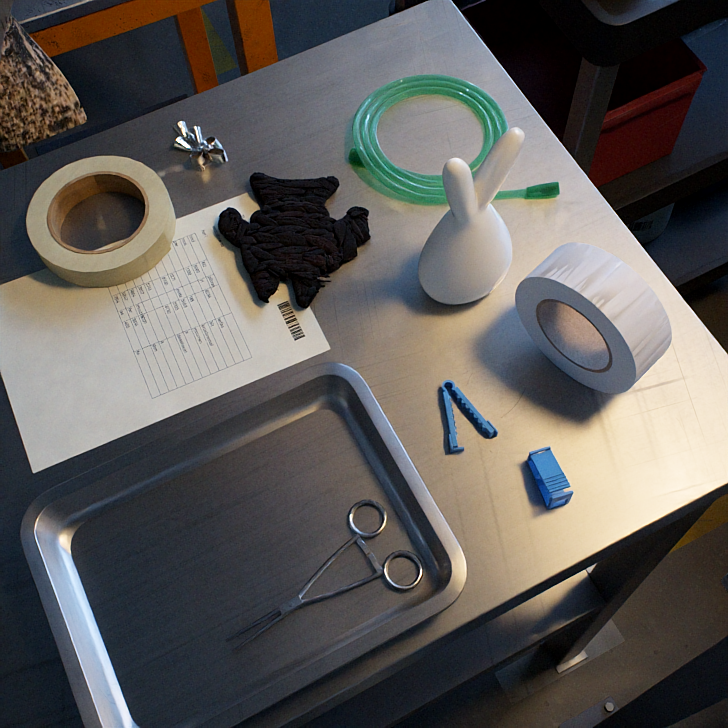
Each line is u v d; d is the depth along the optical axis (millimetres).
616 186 1256
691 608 1502
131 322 766
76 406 733
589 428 715
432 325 758
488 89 867
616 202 1202
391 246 793
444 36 897
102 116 1980
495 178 670
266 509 690
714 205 1637
